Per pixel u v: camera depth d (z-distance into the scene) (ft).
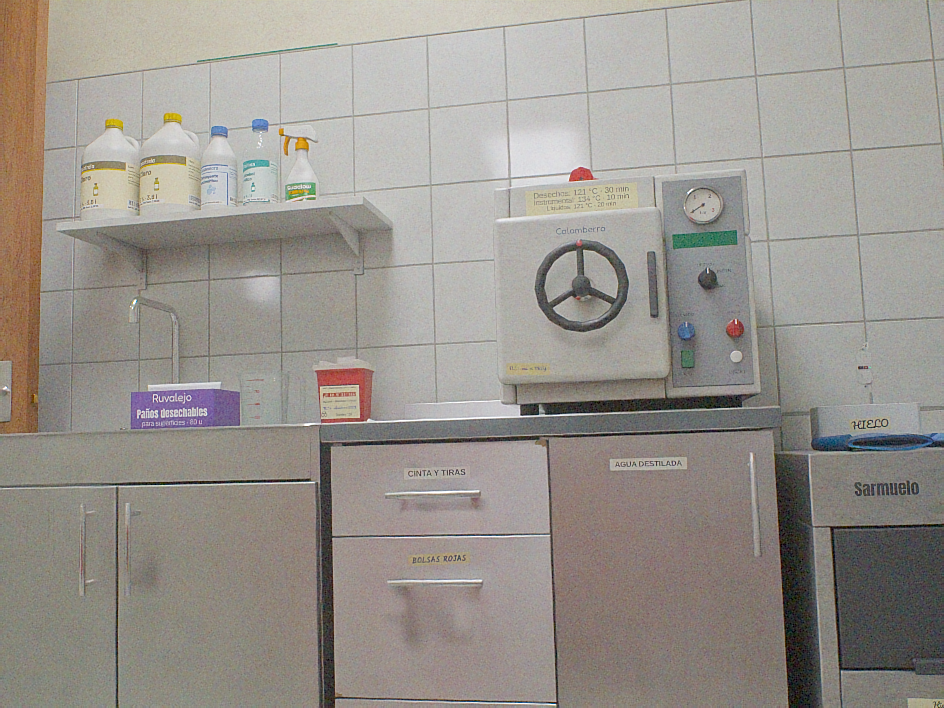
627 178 5.336
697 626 4.969
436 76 7.578
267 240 7.725
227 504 5.499
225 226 7.252
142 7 8.212
